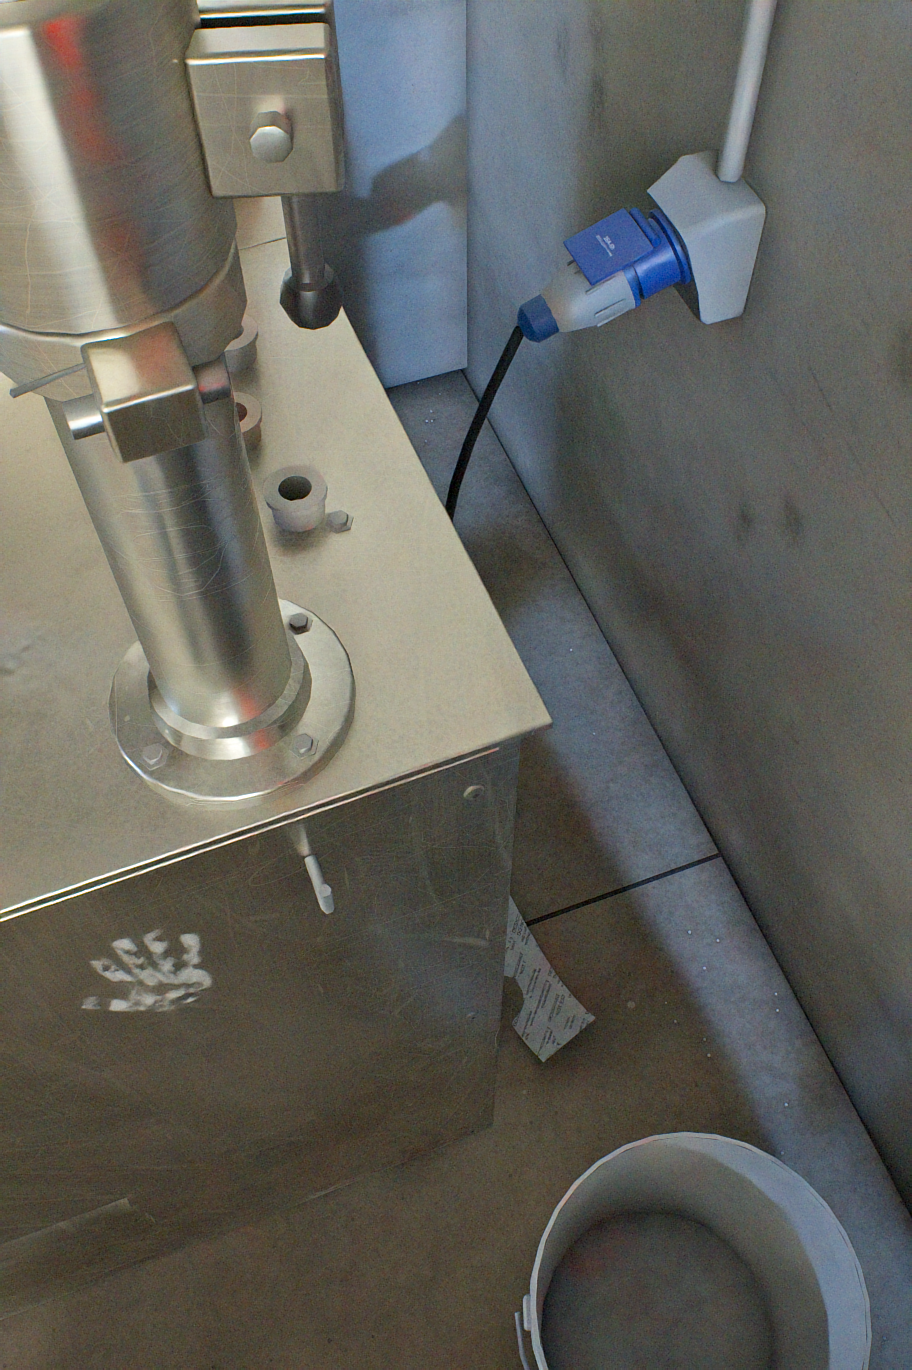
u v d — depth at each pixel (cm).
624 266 89.1
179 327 29.7
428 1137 103.5
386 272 158.9
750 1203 103.7
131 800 47.0
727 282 92.1
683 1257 113.8
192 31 25.6
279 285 63.5
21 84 23.4
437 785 51.2
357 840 52.5
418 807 52.2
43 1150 69.9
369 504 55.1
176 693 44.5
